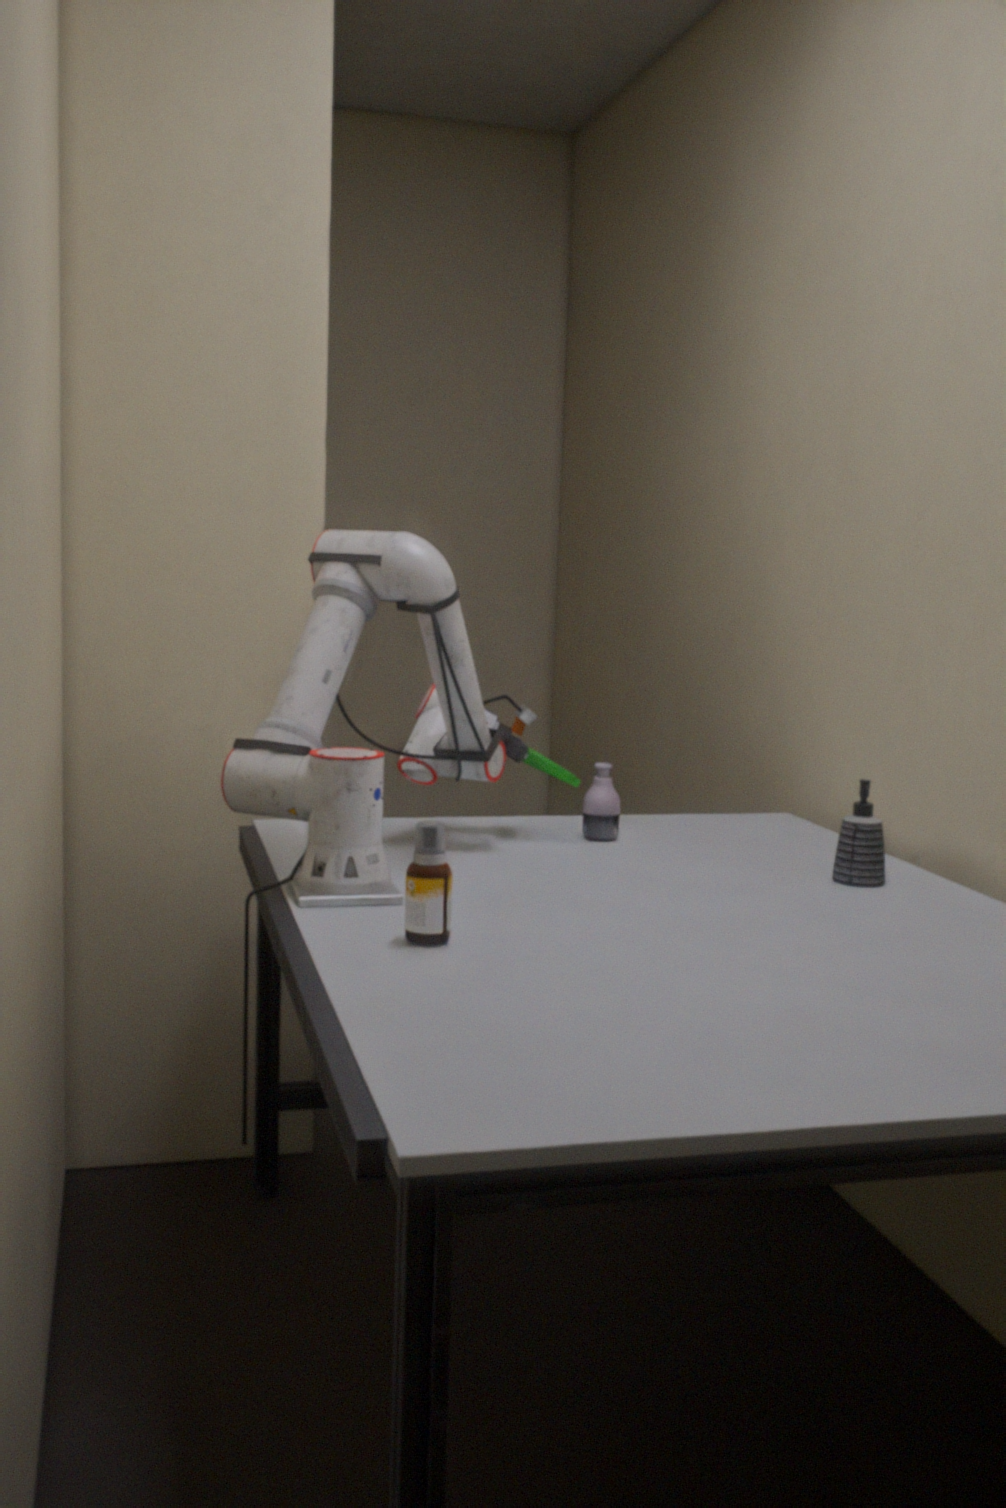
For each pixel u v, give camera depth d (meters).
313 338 2.923
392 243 4.740
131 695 2.932
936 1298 2.634
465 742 2.590
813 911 2.289
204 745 2.982
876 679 2.890
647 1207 2.962
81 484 2.852
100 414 2.843
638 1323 2.514
